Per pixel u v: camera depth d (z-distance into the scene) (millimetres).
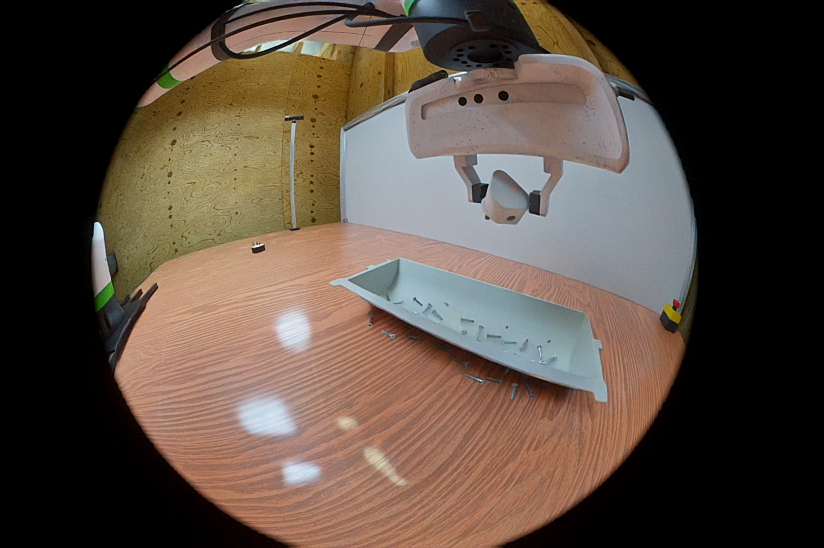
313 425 110
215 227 893
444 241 730
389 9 55
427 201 743
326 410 128
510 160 454
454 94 102
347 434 108
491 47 54
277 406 119
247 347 182
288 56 674
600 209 279
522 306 213
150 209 412
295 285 362
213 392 100
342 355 199
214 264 463
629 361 86
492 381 154
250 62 492
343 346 214
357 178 1073
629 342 116
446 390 154
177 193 584
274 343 201
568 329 165
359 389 156
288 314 266
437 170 666
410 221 841
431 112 131
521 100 70
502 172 131
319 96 1066
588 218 317
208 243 876
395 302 310
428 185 718
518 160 435
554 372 96
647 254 159
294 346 203
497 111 87
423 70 682
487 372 169
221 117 618
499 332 218
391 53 728
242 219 1034
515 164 446
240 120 743
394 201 886
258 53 51
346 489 57
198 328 182
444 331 163
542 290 340
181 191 606
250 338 199
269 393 130
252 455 59
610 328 171
